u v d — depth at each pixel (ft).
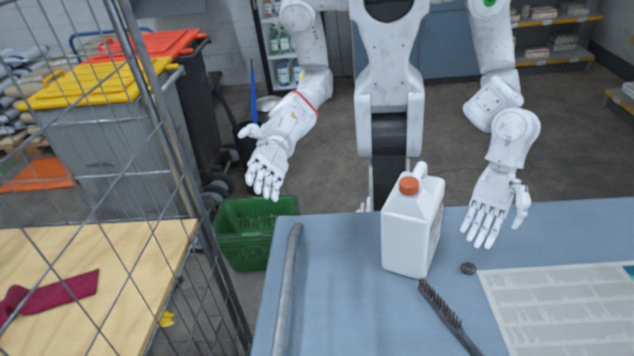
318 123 11.290
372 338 2.584
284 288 2.752
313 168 9.463
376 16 3.206
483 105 2.675
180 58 7.040
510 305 2.675
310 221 3.570
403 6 3.127
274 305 2.872
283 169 2.659
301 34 3.479
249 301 6.500
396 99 3.686
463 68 11.990
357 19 3.214
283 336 2.467
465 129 10.207
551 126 9.904
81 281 2.952
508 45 3.310
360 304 2.804
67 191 9.740
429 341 2.527
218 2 12.677
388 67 3.473
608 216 3.249
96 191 6.620
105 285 2.932
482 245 3.134
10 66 11.504
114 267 3.074
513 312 2.630
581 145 9.113
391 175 4.186
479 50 3.388
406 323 2.647
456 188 8.314
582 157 8.740
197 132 7.943
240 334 4.545
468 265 2.963
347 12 12.736
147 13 11.628
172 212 6.908
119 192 6.635
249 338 4.587
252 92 7.867
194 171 7.734
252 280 6.855
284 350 2.578
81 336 2.591
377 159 4.116
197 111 7.959
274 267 3.168
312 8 3.235
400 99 3.681
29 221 8.897
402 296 2.823
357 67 12.074
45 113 5.658
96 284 2.927
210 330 6.130
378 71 3.510
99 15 13.034
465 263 2.977
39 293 2.897
